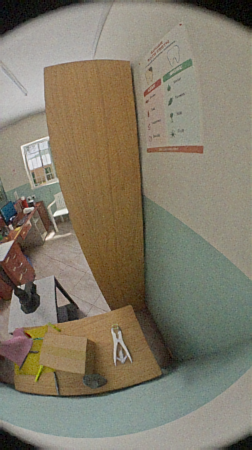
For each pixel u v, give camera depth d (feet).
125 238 2.437
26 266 5.227
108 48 1.065
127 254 2.667
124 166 1.760
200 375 0.569
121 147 1.599
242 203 0.637
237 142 0.515
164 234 1.802
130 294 3.550
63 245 8.179
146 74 0.843
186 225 1.280
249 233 0.633
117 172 1.774
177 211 1.367
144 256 3.013
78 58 1.883
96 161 1.595
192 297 1.435
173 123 0.929
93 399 0.748
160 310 2.861
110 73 0.933
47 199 9.683
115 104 1.236
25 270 5.030
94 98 1.110
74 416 0.256
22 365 1.102
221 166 0.698
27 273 5.123
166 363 2.734
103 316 2.195
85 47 1.359
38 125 6.381
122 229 2.312
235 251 0.767
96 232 2.164
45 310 2.481
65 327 1.965
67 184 1.616
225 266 0.881
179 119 0.843
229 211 0.753
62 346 1.380
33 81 2.271
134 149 1.668
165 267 2.037
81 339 1.513
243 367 0.287
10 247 4.251
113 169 1.732
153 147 1.388
